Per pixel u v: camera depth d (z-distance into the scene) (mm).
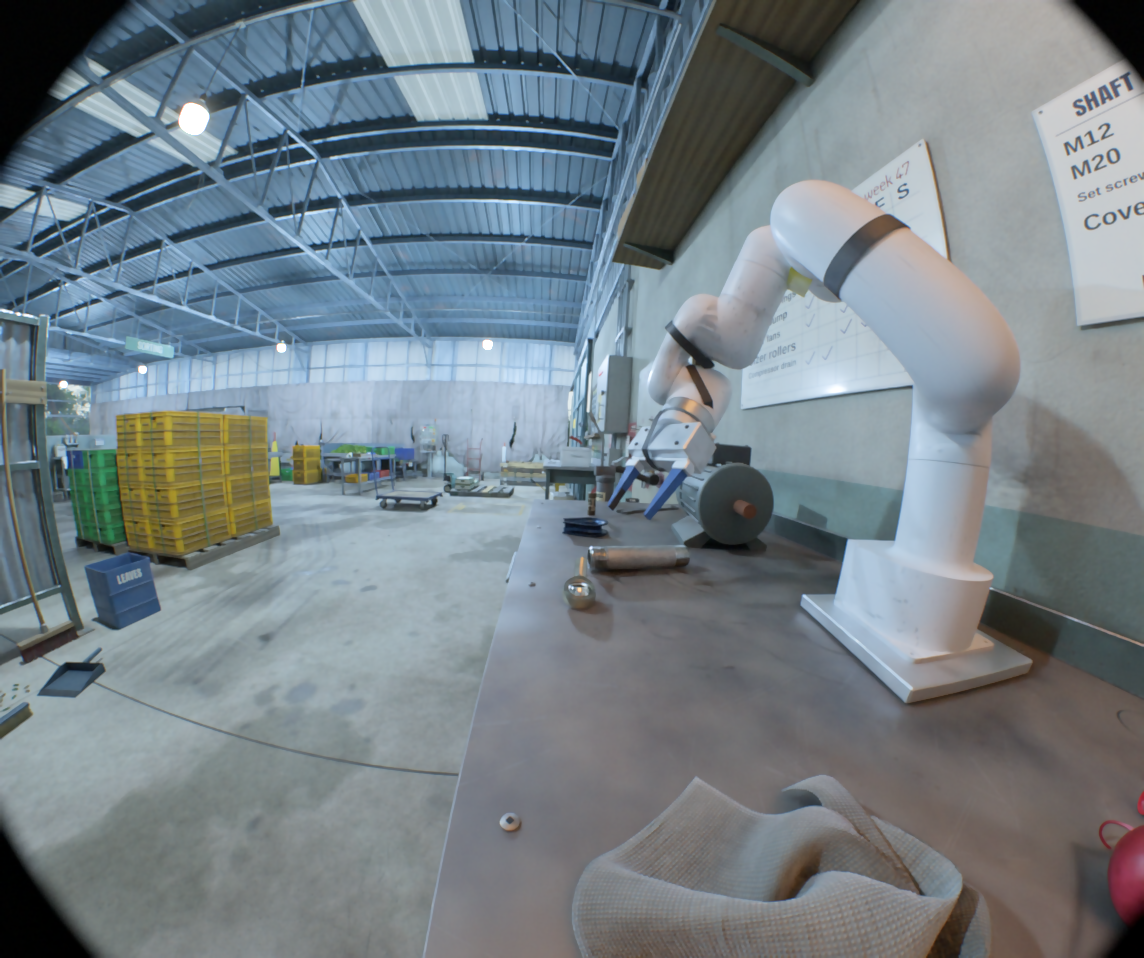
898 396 421
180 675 813
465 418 9116
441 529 3760
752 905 56
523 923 71
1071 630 163
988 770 102
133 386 6465
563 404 9460
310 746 786
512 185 4005
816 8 267
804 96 458
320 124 2259
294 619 1489
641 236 1325
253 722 781
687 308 393
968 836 74
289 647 1251
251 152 1749
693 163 839
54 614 658
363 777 744
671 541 632
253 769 617
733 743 167
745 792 132
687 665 250
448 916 69
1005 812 75
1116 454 137
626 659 257
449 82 2117
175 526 1589
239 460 2277
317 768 717
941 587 202
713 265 1039
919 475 237
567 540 598
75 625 667
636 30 1564
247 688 916
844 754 146
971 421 169
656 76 1428
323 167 2860
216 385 7464
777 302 355
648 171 905
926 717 158
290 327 6953
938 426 221
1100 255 112
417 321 7525
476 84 2203
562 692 212
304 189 3241
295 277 5191
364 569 2350
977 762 111
